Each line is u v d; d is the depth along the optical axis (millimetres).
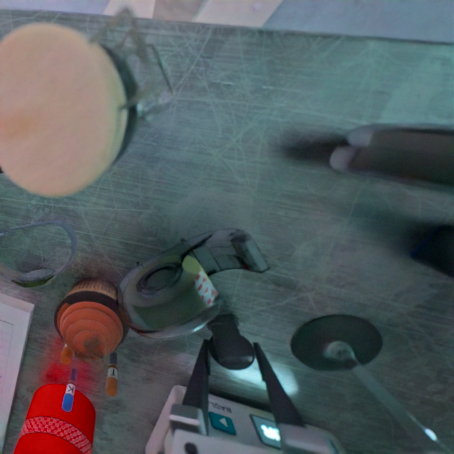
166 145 190
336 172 172
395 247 179
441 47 142
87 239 232
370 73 152
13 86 90
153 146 192
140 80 180
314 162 173
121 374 278
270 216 191
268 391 171
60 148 92
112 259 233
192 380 182
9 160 106
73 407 281
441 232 165
